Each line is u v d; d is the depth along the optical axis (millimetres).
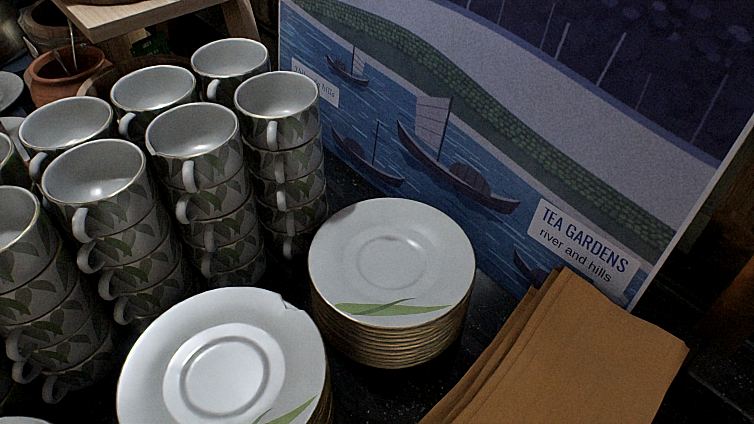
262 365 450
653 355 449
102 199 420
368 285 527
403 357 520
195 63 584
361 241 568
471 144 585
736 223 3509
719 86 378
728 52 366
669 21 388
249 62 626
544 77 486
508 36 499
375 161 732
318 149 561
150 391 426
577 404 428
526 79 501
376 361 532
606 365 449
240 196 524
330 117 776
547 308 487
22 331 436
